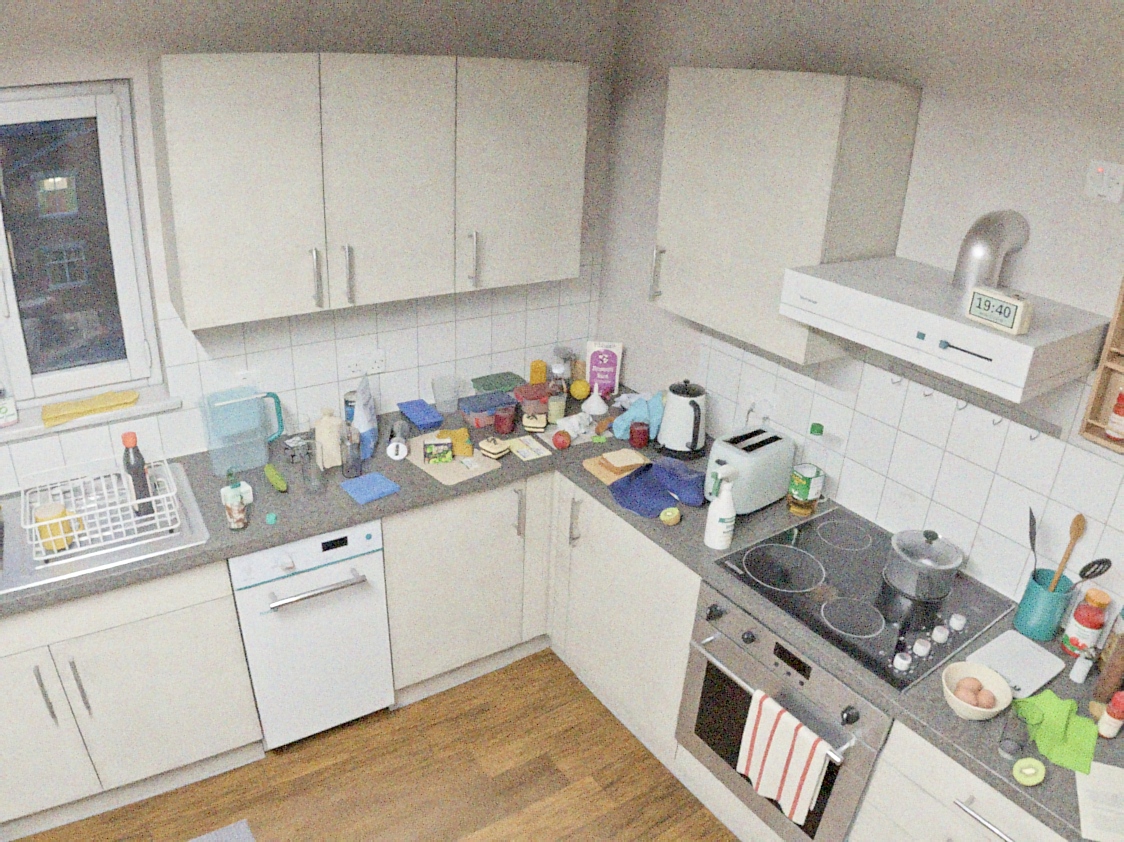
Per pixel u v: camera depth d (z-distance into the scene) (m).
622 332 3.031
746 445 2.181
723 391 2.615
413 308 2.654
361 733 2.494
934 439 1.974
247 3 1.998
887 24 1.838
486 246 2.370
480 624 2.605
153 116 1.919
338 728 2.506
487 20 2.422
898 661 1.596
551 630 2.773
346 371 2.585
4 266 1.960
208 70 1.741
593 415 2.796
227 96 1.790
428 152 2.150
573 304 3.044
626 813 2.255
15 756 1.795
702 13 2.349
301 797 2.229
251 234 1.952
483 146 2.239
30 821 1.942
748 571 1.930
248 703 2.178
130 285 2.191
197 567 1.940
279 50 2.099
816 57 2.042
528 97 2.261
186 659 2.010
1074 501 1.674
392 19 2.249
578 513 2.462
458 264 2.337
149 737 2.021
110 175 2.047
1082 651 1.534
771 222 1.897
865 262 1.855
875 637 1.698
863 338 1.590
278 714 2.240
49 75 1.777
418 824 2.178
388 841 2.113
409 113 2.075
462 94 2.141
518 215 2.394
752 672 1.872
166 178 1.844
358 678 2.369
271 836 2.086
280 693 2.218
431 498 2.249
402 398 2.758
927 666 1.606
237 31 2.013
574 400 2.916
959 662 1.529
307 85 1.891
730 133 1.946
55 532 1.790
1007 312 1.346
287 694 2.234
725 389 2.605
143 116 1.957
